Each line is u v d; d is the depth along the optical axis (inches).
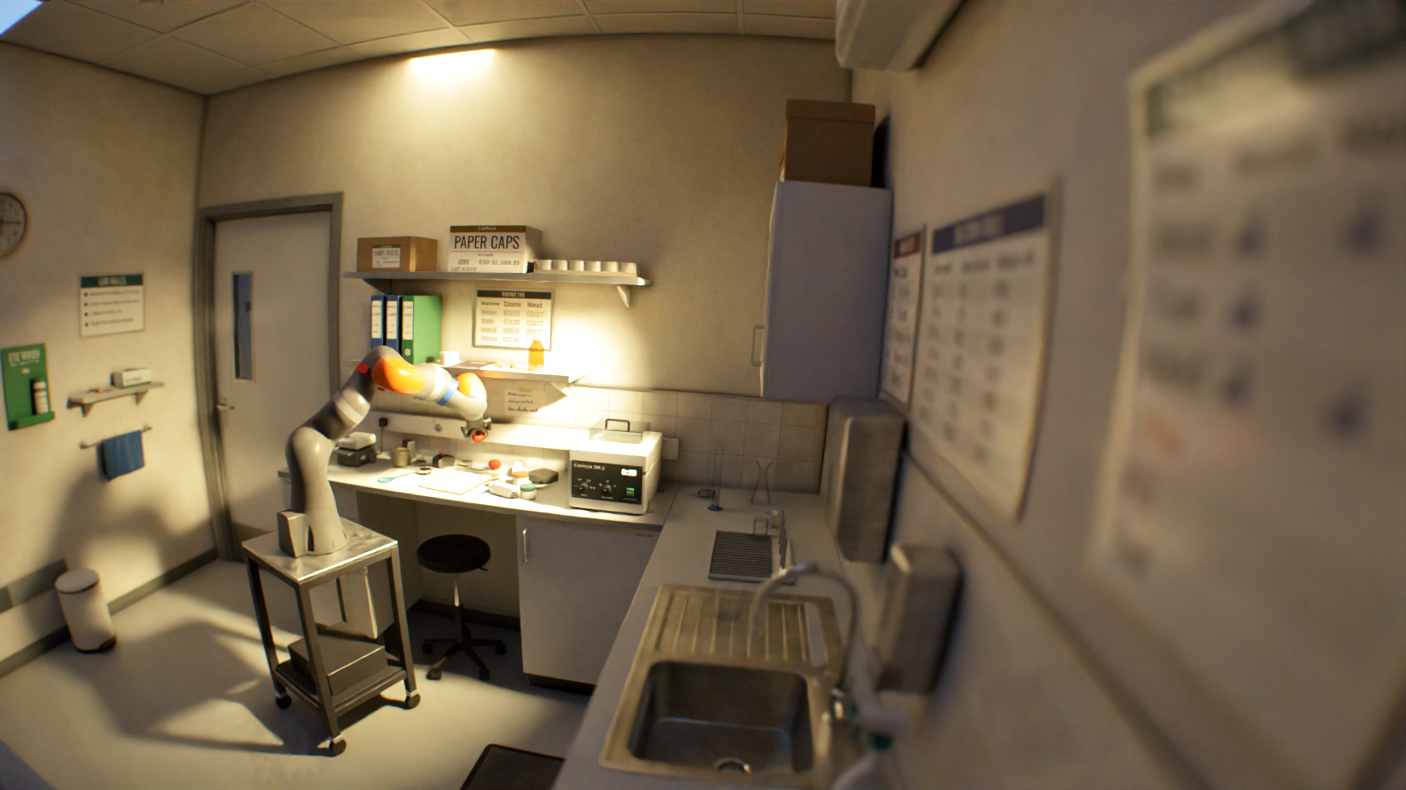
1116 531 18.06
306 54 91.42
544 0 80.20
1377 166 7.02
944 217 42.33
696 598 65.51
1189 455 14.45
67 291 77.15
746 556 75.68
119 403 93.08
